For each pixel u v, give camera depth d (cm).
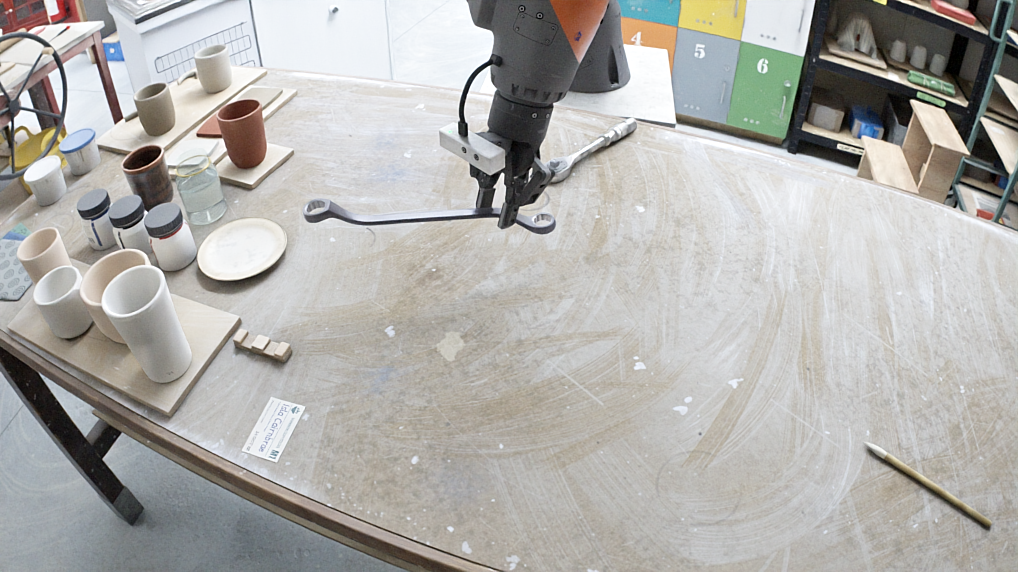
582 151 113.3
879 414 73.5
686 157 116.2
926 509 62.5
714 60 273.4
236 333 85.8
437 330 86.1
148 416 75.2
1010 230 102.5
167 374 76.6
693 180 110.8
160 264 94.5
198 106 134.3
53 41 209.4
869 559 59.1
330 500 67.8
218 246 97.9
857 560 59.3
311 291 91.7
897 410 73.6
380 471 70.7
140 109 120.2
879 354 80.8
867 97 293.3
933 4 215.7
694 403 76.6
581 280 92.6
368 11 280.0
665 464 70.6
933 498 63.4
